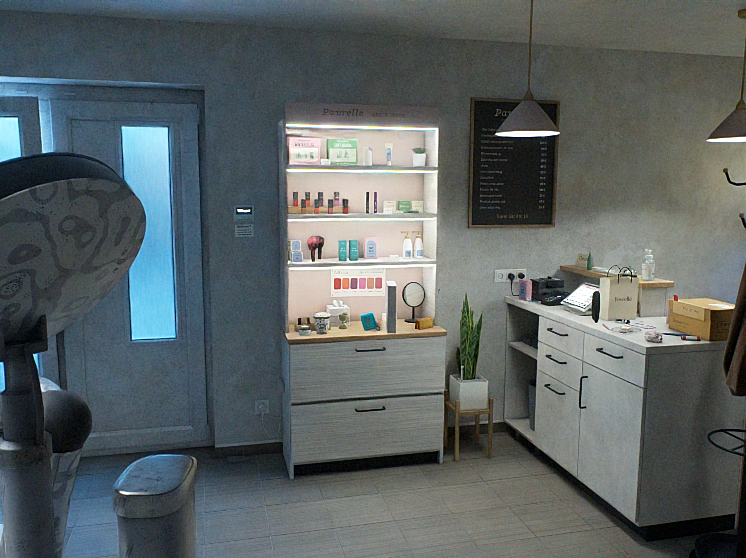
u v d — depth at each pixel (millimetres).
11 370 706
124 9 3276
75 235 667
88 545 2906
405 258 3818
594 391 3203
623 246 4343
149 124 3707
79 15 3375
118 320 3814
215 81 3580
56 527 895
